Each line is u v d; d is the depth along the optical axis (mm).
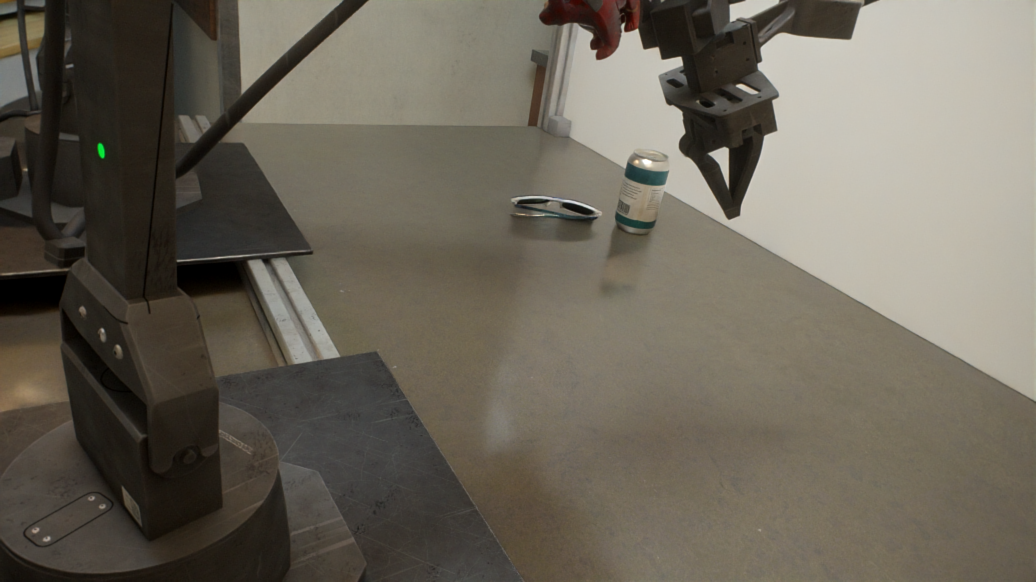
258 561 355
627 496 577
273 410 532
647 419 676
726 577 519
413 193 1109
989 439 741
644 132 1356
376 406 555
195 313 300
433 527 456
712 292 957
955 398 806
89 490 337
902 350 893
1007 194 829
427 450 519
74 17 263
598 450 623
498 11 2392
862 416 741
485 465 583
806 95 1043
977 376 863
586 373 730
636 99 1365
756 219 1148
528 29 2483
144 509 309
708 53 509
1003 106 823
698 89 522
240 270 784
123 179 266
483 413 644
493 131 1509
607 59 1426
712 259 1063
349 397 560
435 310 796
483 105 2532
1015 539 608
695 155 540
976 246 865
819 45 1015
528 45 2513
